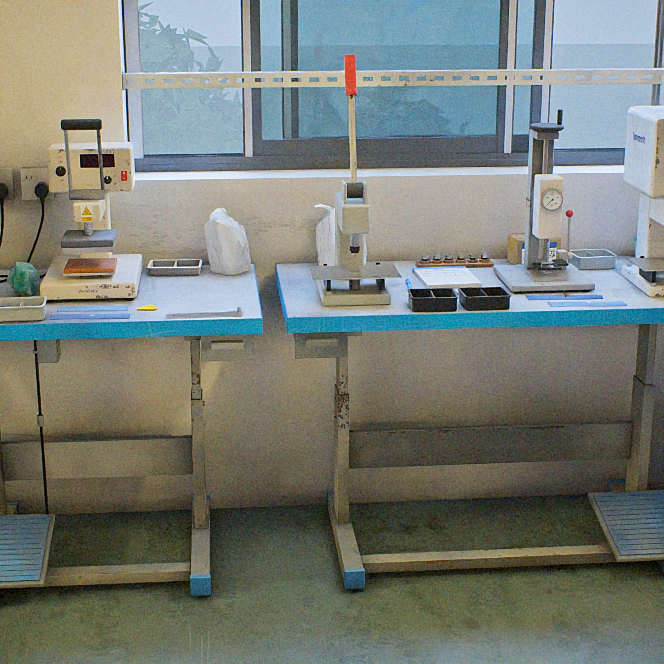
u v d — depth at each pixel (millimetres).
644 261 3339
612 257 3567
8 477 3561
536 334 3807
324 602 3309
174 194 3591
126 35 3589
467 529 3728
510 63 3715
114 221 3597
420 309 3146
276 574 3458
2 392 3707
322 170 3727
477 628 3180
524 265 3502
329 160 3742
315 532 3710
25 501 3809
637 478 3663
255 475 3852
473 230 3699
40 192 3497
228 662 3028
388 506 3884
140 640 3125
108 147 3354
